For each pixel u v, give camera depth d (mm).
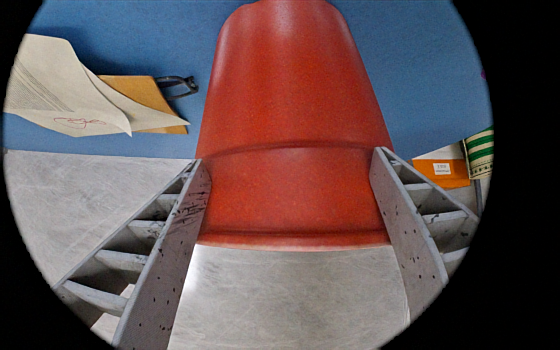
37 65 188
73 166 560
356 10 155
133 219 68
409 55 197
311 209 78
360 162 87
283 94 105
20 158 546
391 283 535
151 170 581
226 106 119
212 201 95
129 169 575
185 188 77
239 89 118
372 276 539
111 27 170
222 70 137
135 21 166
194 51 203
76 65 178
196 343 450
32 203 511
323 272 534
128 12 157
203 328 465
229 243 77
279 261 535
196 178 84
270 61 116
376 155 76
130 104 251
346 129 97
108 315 447
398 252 59
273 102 105
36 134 421
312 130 95
